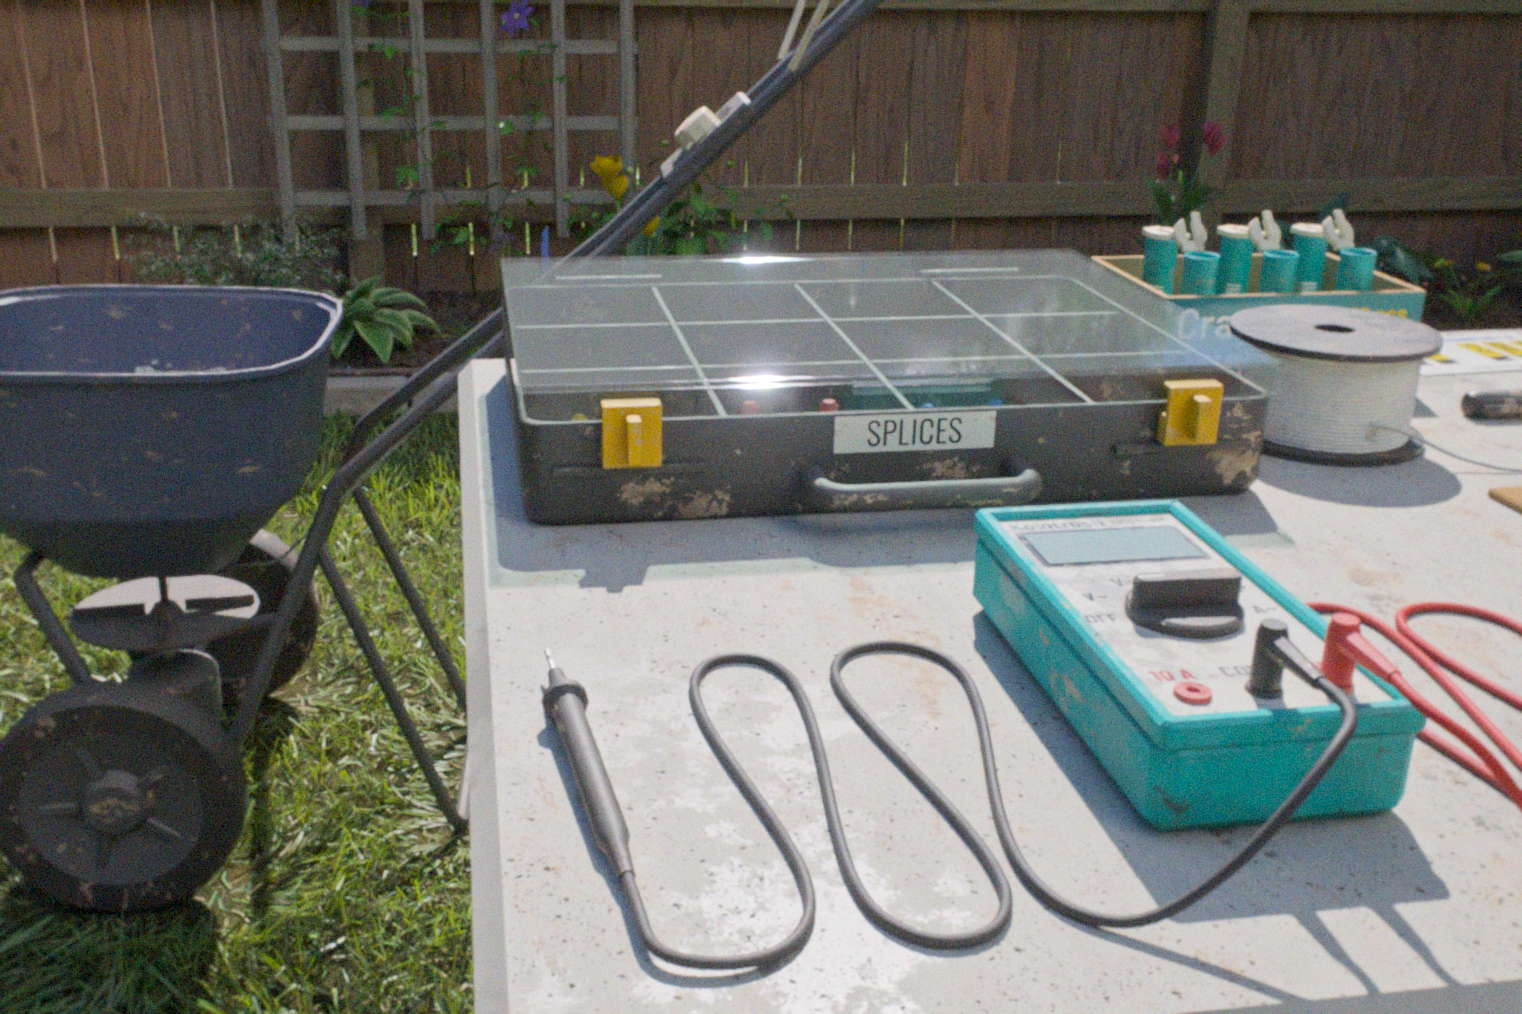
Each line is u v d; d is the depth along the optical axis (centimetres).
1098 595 50.7
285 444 159.0
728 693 51.2
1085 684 47.2
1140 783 43.6
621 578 59.8
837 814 43.8
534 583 59.2
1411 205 450.1
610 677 52.1
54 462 152.1
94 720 153.2
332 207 395.6
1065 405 66.7
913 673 52.8
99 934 157.4
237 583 183.7
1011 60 417.8
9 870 167.7
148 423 151.0
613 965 37.8
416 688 209.4
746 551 62.6
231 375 149.8
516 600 57.7
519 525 64.8
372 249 396.2
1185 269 84.4
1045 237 437.4
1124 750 44.6
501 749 47.4
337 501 162.2
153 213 388.5
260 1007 143.9
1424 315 388.2
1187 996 37.3
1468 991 37.9
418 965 152.9
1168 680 45.1
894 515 66.8
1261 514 67.9
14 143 380.7
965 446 66.4
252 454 155.8
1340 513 68.2
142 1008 147.7
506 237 352.0
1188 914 40.3
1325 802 43.8
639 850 42.5
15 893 164.8
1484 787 46.7
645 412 62.3
